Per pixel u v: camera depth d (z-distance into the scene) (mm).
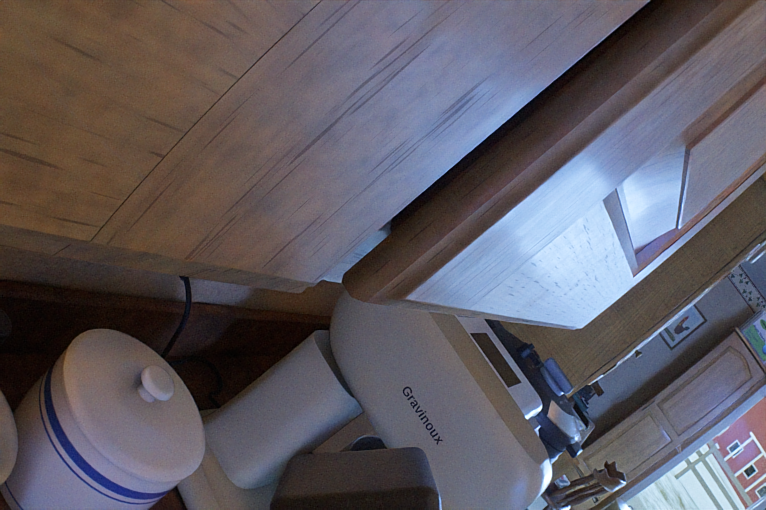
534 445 662
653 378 5412
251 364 1028
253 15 52
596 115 127
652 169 217
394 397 662
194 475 694
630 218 278
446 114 86
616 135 136
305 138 72
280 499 114
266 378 738
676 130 164
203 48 52
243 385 968
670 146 198
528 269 191
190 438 536
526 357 1303
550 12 79
